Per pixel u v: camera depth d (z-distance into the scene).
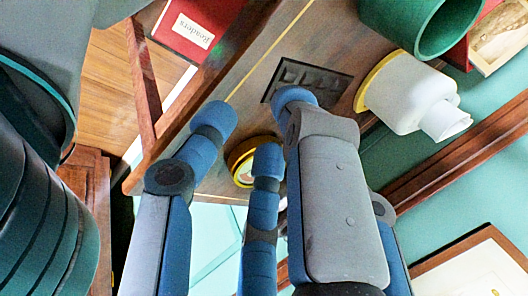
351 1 0.247
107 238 0.874
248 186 0.380
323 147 0.070
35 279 0.090
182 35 0.721
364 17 0.250
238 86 0.267
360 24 0.273
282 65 0.266
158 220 0.090
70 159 0.988
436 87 0.285
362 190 0.063
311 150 0.069
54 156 0.161
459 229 0.366
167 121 0.362
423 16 0.191
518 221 0.328
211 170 0.361
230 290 0.611
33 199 0.090
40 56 0.132
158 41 0.734
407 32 0.207
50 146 0.157
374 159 0.473
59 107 0.149
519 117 0.344
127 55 0.928
